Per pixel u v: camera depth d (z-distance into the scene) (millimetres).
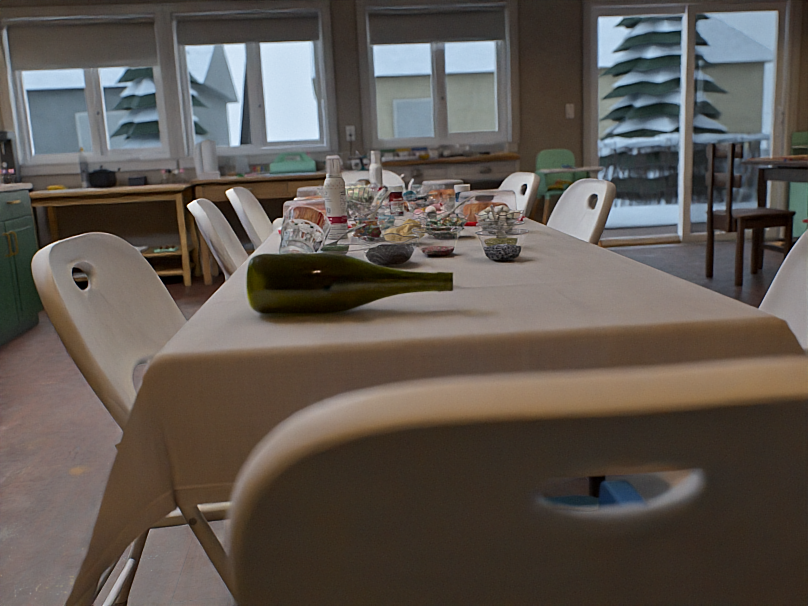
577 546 443
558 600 473
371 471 425
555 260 1486
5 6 5971
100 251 1404
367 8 6253
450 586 467
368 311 1103
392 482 427
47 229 6313
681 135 6799
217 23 6197
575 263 1439
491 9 6362
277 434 439
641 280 1239
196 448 936
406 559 457
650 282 1218
